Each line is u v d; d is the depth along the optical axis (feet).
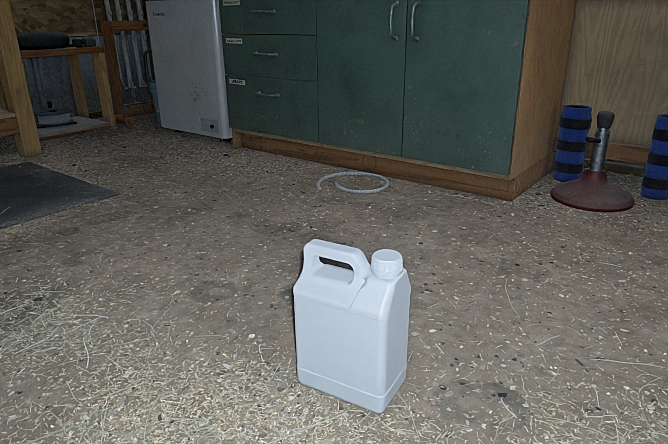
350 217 6.105
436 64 6.356
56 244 5.461
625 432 2.927
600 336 3.809
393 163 7.465
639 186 7.096
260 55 7.923
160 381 3.391
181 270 4.872
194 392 3.289
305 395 3.253
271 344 3.762
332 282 3.036
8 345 3.772
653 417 3.031
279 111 8.231
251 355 3.643
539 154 7.075
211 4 8.600
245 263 4.992
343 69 7.231
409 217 6.088
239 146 9.315
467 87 6.201
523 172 6.663
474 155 6.410
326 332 3.043
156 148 9.444
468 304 4.254
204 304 4.294
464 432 2.948
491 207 6.372
